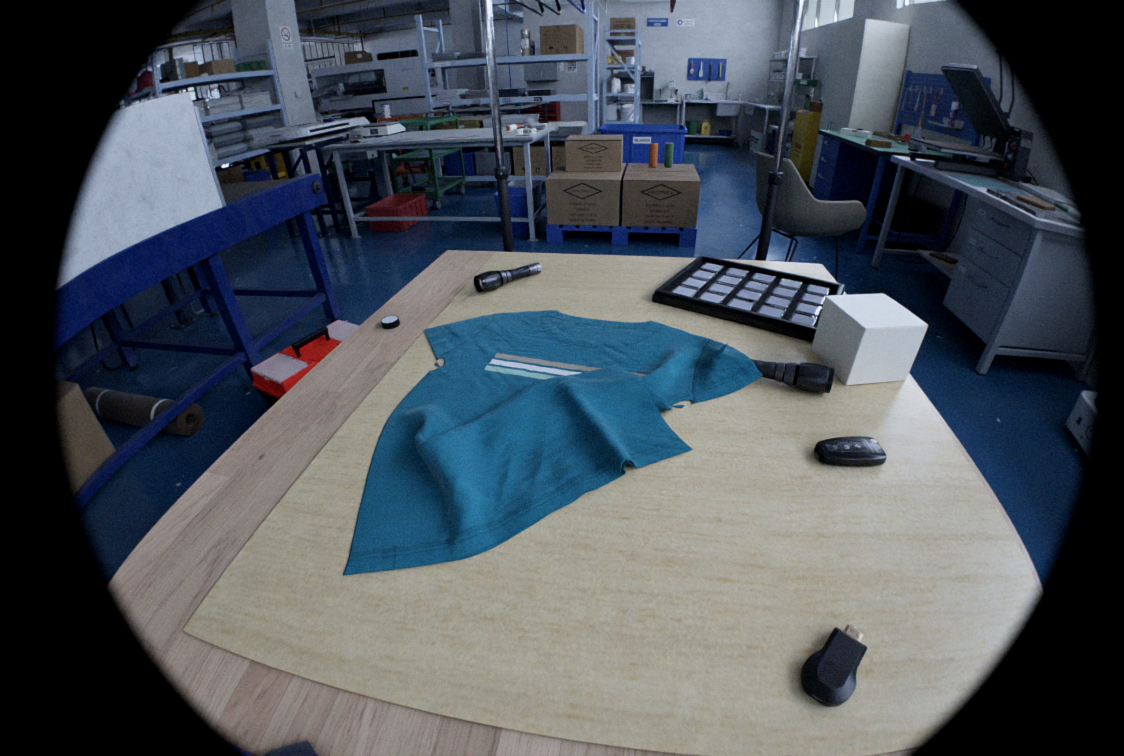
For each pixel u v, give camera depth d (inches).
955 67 87.21
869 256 133.01
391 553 15.82
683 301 31.83
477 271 39.41
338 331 81.11
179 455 64.79
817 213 94.26
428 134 150.34
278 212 79.22
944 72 92.60
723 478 18.71
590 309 32.43
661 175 137.82
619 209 138.88
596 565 15.48
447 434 19.48
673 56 339.21
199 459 64.18
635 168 149.14
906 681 11.40
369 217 153.04
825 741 10.38
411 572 15.28
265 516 17.29
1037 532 48.46
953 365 81.77
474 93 200.37
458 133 147.85
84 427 55.73
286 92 216.43
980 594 13.35
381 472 19.23
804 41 263.61
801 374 22.96
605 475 18.89
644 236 150.50
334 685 11.94
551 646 13.13
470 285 36.60
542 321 30.80
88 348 95.54
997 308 73.90
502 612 14.08
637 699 11.78
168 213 57.46
